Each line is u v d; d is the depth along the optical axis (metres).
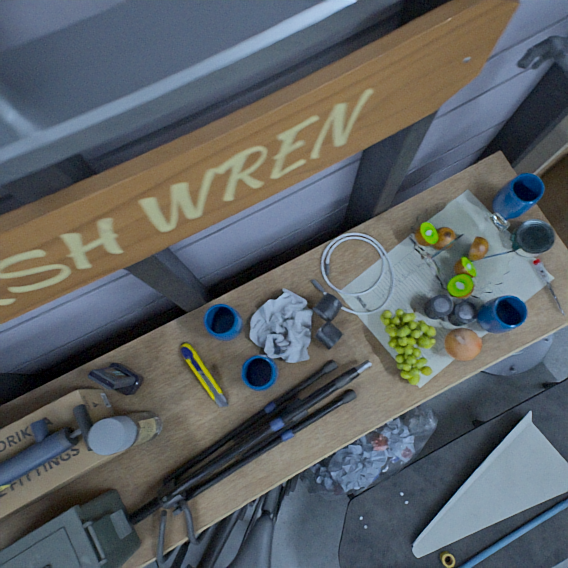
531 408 1.599
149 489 0.889
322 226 1.178
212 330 0.922
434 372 0.937
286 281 0.968
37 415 0.810
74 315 0.914
